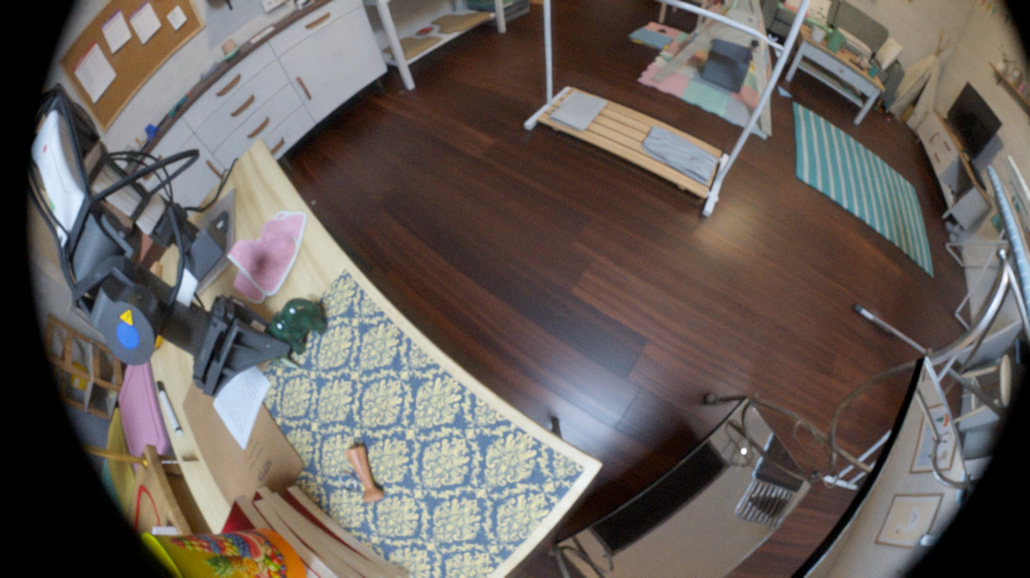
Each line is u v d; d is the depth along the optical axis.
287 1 1.156
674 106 1.634
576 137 1.494
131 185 0.166
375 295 0.332
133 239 0.111
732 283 1.032
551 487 0.214
